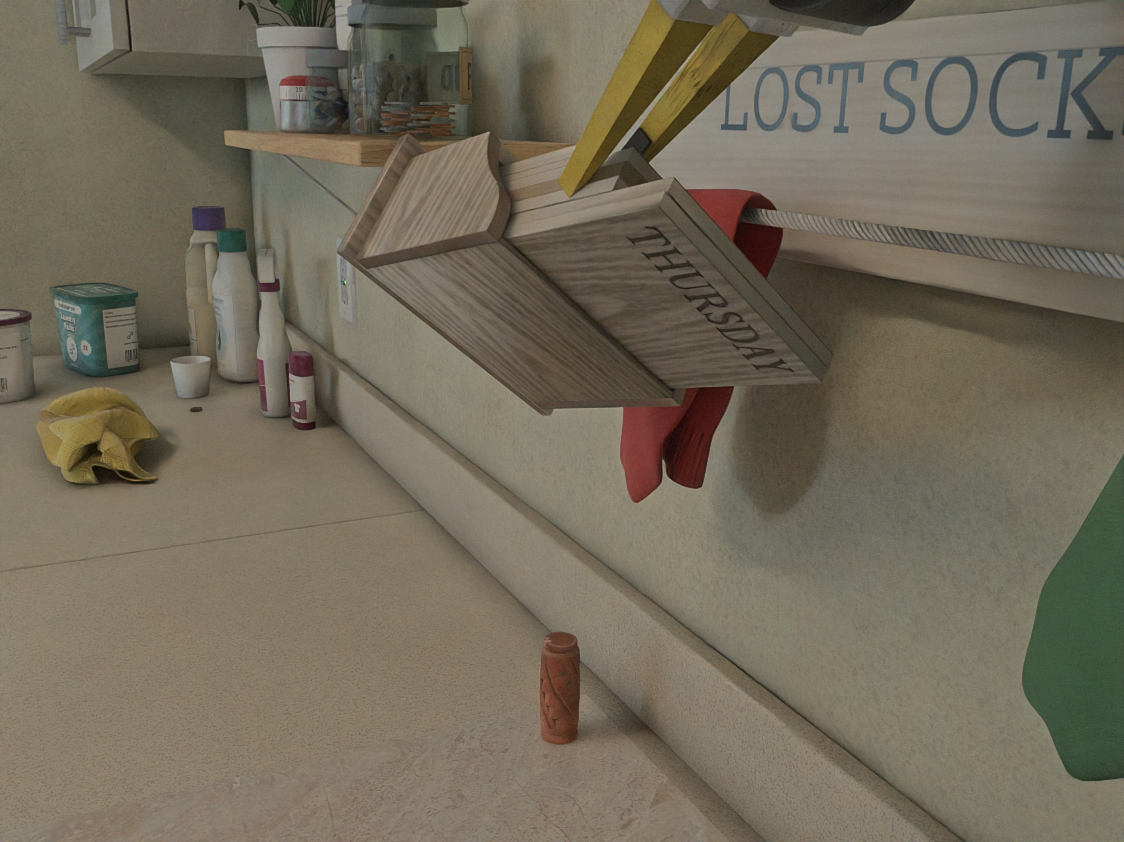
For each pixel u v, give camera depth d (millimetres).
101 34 1423
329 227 1684
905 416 590
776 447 699
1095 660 399
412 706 884
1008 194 493
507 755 816
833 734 677
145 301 2196
